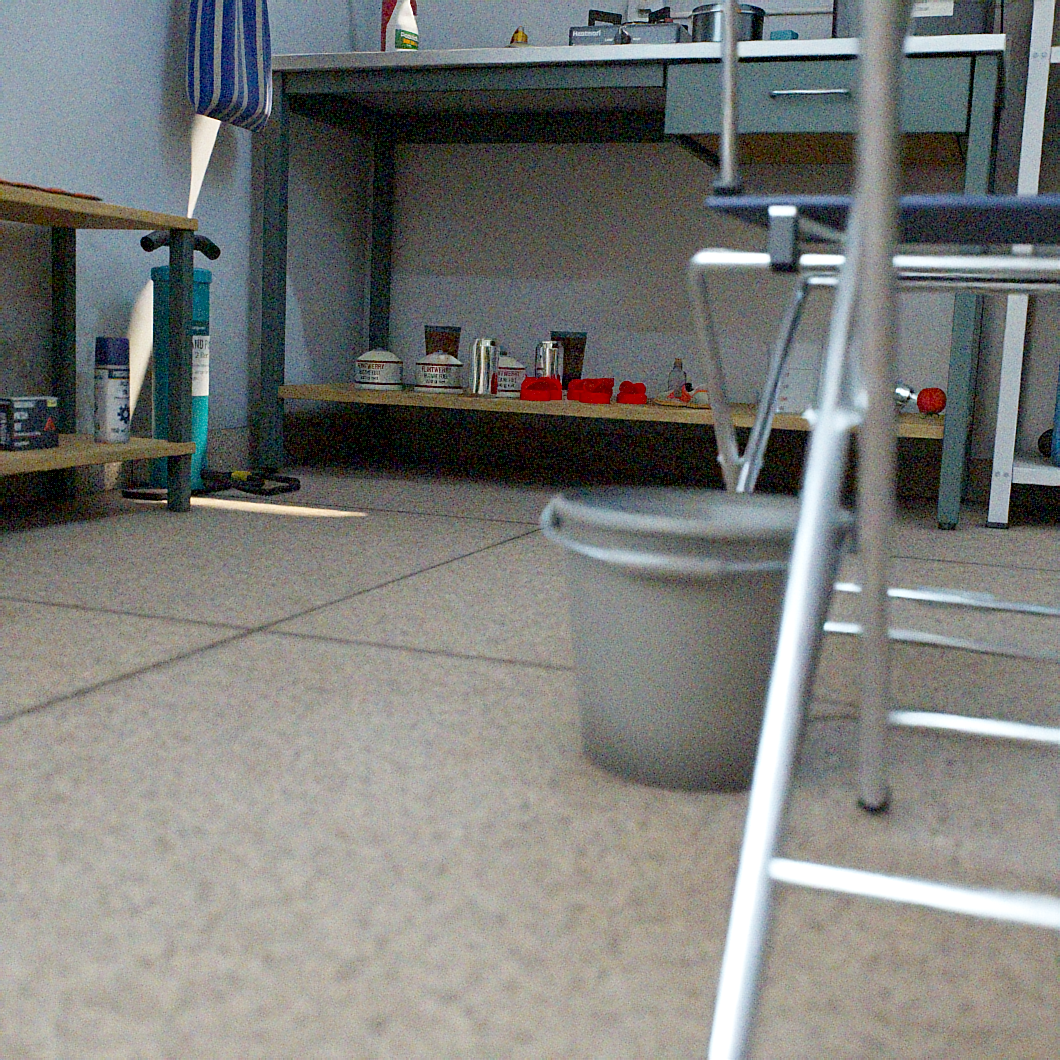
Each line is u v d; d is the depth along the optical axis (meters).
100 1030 0.622
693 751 0.983
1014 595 1.891
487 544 2.145
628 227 3.336
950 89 2.483
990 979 0.714
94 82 2.488
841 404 0.727
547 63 2.726
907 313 3.142
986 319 3.087
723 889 0.817
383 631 1.484
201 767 1.000
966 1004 0.685
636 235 3.331
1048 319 3.043
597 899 0.794
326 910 0.762
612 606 0.984
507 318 3.465
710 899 0.801
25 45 2.310
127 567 1.803
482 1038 0.630
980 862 0.879
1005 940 0.763
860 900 0.809
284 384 3.235
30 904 0.753
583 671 1.031
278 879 0.802
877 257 0.646
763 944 0.594
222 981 0.674
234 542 2.053
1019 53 3.003
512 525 2.377
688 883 0.824
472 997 0.669
